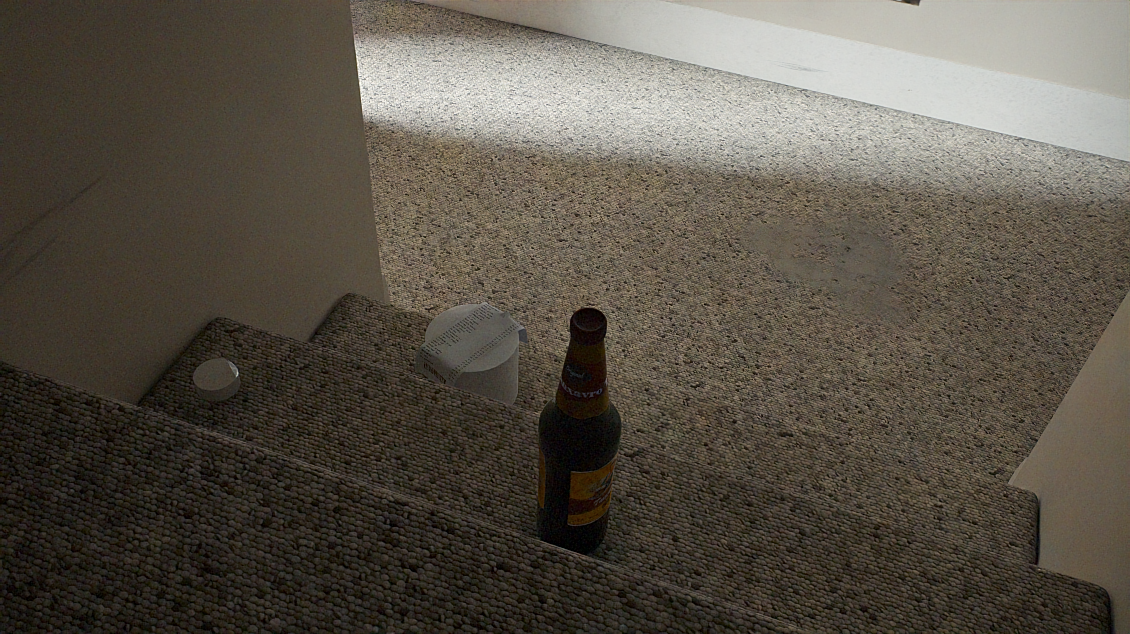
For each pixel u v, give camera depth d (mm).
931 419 1547
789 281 1750
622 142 2013
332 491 726
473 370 1193
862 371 1610
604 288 1716
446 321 1247
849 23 2068
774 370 1603
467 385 1209
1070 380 1617
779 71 2175
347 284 1424
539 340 1625
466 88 2122
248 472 734
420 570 685
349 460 978
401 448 991
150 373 1033
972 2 1957
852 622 882
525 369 1325
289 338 1088
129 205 930
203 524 702
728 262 1777
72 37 808
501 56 2217
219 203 1068
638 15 2199
